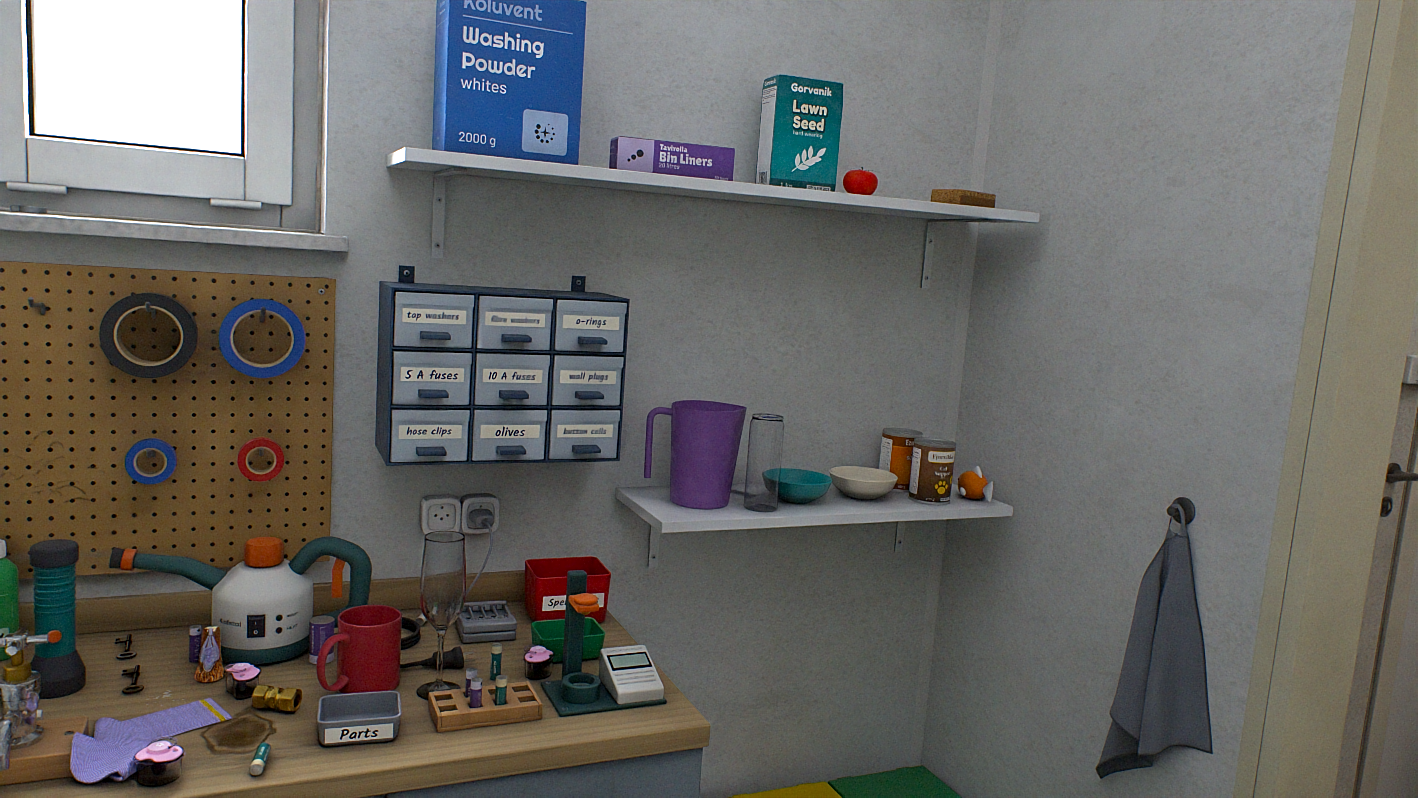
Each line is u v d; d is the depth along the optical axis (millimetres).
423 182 1585
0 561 1367
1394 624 2734
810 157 1709
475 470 1689
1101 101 1729
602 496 1787
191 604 1533
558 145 1518
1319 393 1370
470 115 1456
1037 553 1858
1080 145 1772
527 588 1667
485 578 1708
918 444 1836
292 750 1198
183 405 1481
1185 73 1576
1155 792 1615
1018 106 1916
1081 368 1764
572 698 1354
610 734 1290
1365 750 2776
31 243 1396
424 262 1605
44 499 1430
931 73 1919
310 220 1640
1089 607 1743
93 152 1493
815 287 1892
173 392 1473
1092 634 1736
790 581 1971
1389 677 2761
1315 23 1387
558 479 1749
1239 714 1481
